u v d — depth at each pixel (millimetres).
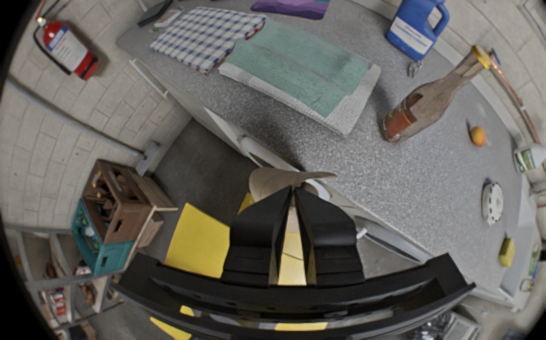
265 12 409
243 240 66
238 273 55
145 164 966
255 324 255
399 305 54
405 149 294
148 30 422
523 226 307
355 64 283
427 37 279
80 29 231
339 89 266
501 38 162
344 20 401
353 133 302
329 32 380
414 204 265
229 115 312
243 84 331
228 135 793
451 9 243
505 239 208
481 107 337
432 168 283
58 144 349
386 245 778
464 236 239
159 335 753
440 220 254
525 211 290
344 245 65
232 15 386
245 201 1126
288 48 325
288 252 1036
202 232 343
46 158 284
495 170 278
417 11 243
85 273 421
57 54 161
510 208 241
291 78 296
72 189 490
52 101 252
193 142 1252
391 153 292
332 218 73
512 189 257
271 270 61
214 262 325
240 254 62
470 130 310
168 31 385
